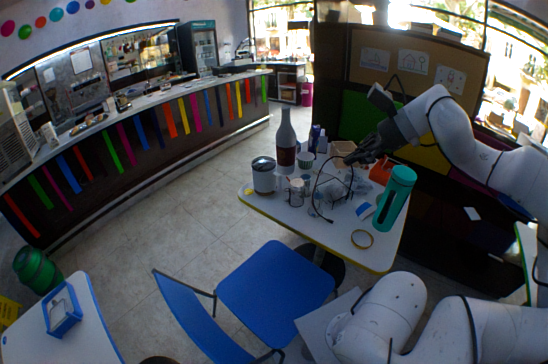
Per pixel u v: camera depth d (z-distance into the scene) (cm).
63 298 31.5
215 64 372.4
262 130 301.6
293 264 79.8
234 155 244.4
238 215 164.4
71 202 121.5
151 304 99.9
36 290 68.7
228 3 360.1
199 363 73.4
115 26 215.8
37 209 93.5
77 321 30.0
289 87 381.2
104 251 130.0
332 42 97.9
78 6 144.0
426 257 100.9
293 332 56.5
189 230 152.2
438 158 105.0
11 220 71.2
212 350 30.6
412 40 84.6
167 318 93.7
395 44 93.6
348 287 107.7
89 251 127.8
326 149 92.9
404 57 94.3
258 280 74.6
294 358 75.7
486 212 86.2
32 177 85.8
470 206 93.8
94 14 174.6
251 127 282.9
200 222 159.1
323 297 66.5
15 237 121.0
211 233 149.6
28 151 75.9
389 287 22.3
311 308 63.5
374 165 77.7
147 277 115.8
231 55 442.7
